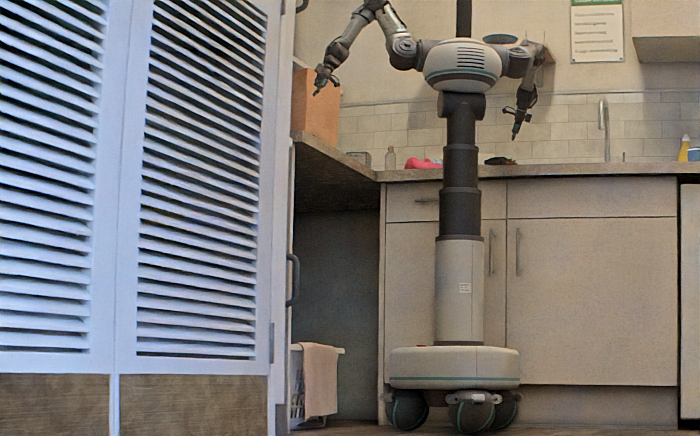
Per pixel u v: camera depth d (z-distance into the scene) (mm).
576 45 4141
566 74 4161
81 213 1592
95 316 1643
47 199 1523
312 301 4429
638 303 3569
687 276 3525
